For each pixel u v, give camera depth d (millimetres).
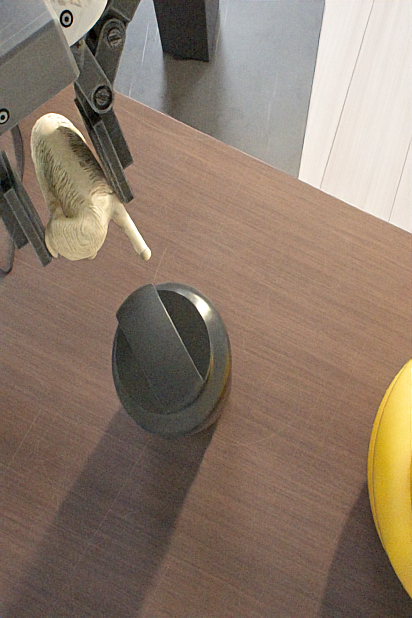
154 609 637
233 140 1567
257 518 641
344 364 651
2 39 252
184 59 1583
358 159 1572
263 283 658
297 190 664
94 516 644
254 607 635
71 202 369
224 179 666
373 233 660
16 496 646
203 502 643
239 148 1565
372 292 656
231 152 668
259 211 663
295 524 640
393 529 515
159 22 1468
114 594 638
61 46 257
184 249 661
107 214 374
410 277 656
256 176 666
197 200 665
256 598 636
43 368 655
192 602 637
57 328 657
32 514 645
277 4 1589
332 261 658
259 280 658
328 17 1598
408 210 1561
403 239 659
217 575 638
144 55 1585
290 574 637
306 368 651
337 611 634
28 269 662
